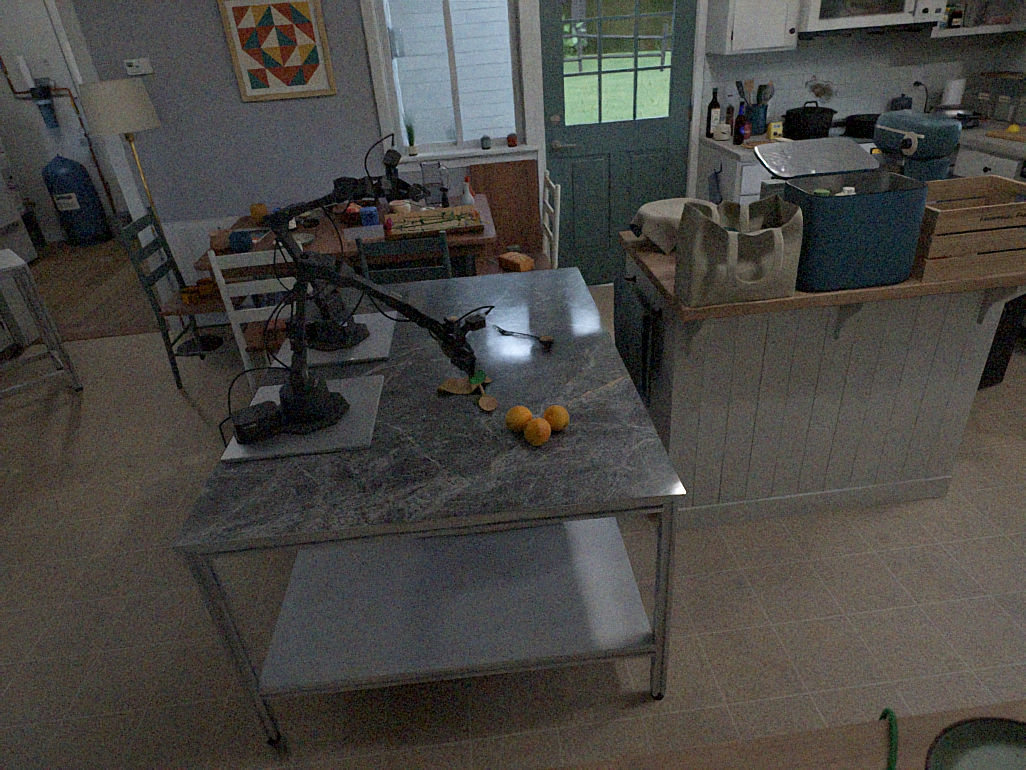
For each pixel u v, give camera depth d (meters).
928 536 2.230
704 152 3.988
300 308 1.624
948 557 2.143
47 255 6.055
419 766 1.662
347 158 3.893
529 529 2.062
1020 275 1.847
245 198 3.944
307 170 3.903
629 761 0.731
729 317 1.959
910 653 1.846
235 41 3.537
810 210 1.732
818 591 2.059
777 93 3.957
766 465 2.253
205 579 1.440
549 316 2.277
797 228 1.718
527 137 3.922
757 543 2.257
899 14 3.457
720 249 1.745
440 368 1.994
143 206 3.900
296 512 1.444
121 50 3.512
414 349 2.122
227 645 1.545
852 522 2.314
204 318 4.267
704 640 1.930
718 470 2.242
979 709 0.755
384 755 1.693
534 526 2.066
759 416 2.149
